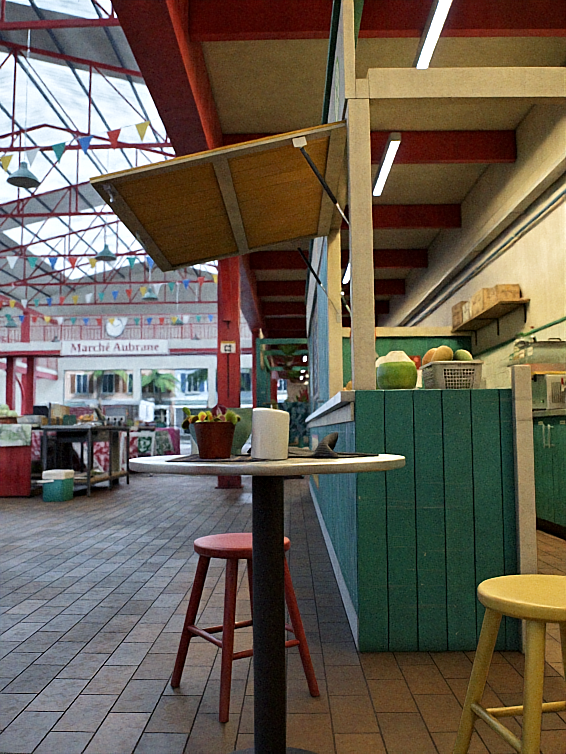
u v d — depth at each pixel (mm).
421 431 2362
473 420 2361
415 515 2350
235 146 2564
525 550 2284
